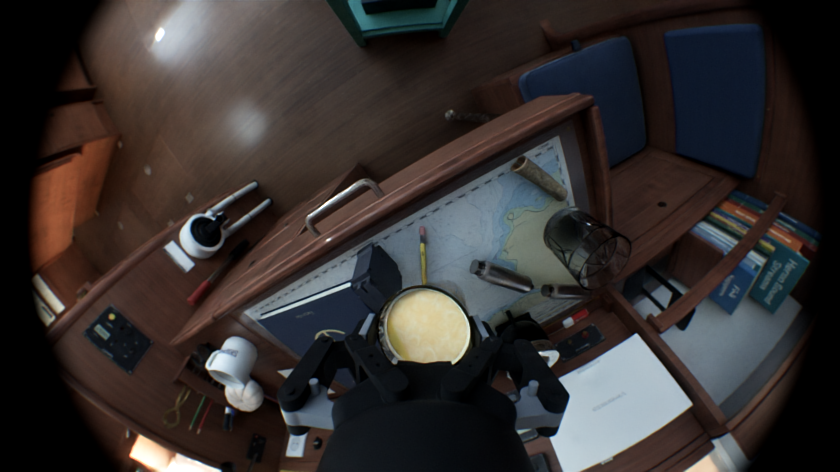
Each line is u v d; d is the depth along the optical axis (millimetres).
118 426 631
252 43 697
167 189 917
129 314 317
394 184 311
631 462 198
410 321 173
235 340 363
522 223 313
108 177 769
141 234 1004
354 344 127
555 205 305
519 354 121
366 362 104
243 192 892
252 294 290
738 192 335
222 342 386
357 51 797
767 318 244
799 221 169
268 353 409
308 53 769
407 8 623
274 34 700
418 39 802
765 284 244
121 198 858
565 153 269
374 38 780
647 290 503
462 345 162
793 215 192
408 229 297
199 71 691
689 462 138
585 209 315
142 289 378
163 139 789
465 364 105
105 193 805
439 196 280
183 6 509
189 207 994
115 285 305
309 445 486
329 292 320
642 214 478
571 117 246
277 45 726
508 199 292
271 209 1080
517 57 865
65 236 529
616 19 458
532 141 258
